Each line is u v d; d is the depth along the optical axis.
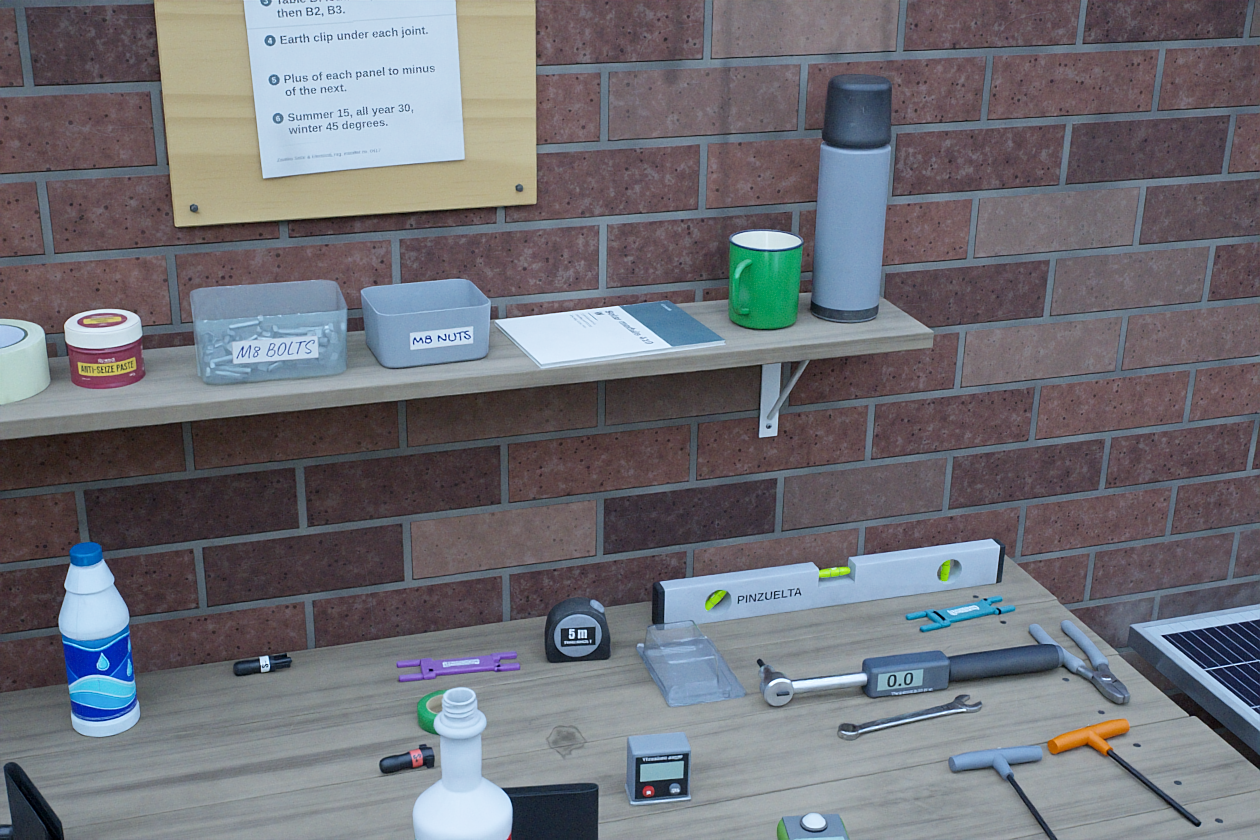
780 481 2.015
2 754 1.649
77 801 1.578
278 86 1.638
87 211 1.641
